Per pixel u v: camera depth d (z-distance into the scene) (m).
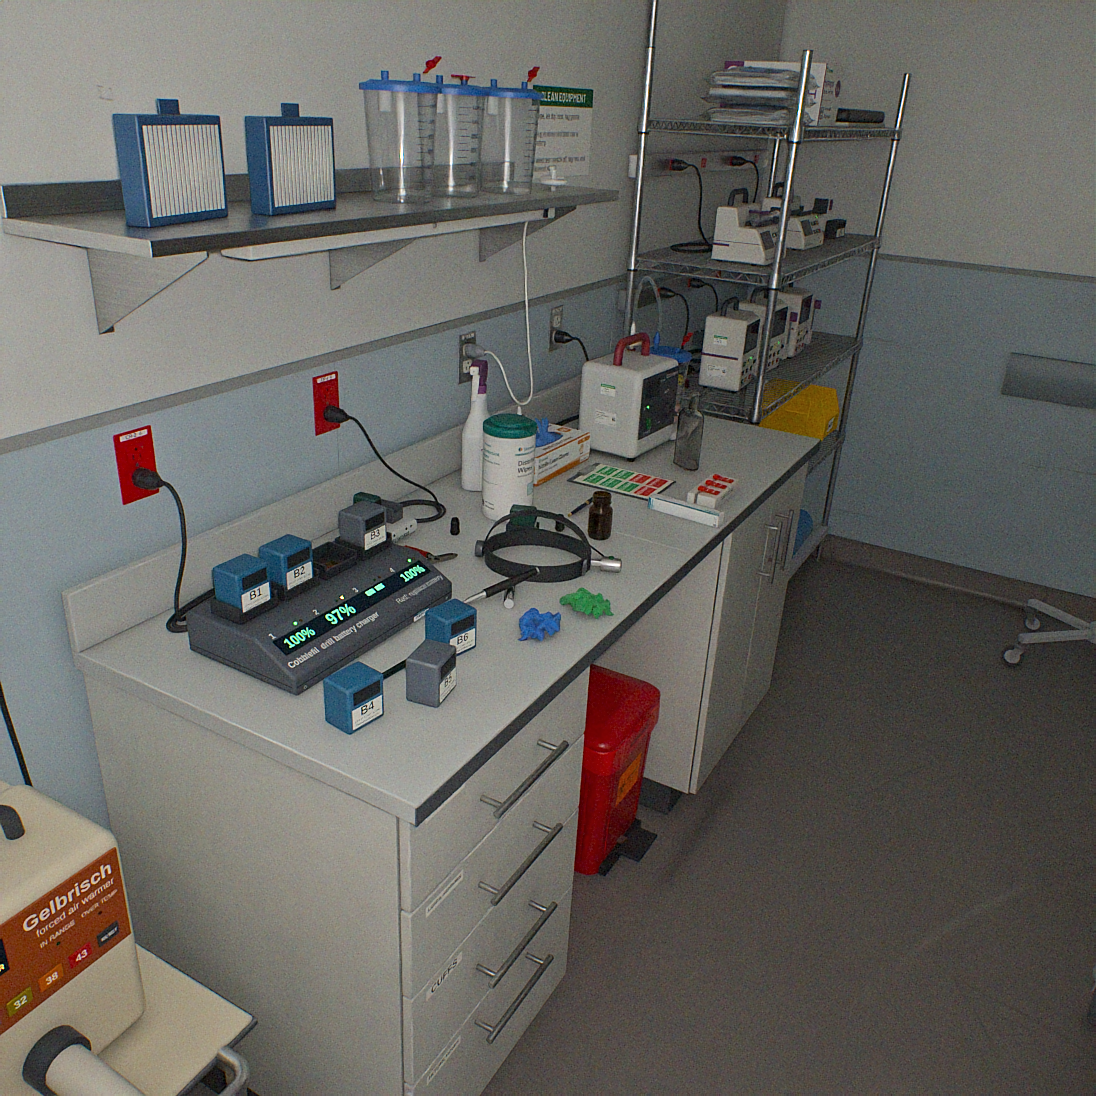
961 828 2.563
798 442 2.572
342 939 1.388
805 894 2.320
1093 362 3.362
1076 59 3.098
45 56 1.248
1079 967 2.156
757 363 2.945
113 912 1.216
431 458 2.153
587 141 2.486
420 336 2.080
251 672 1.411
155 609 1.574
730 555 2.200
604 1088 1.839
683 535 1.977
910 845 2.494
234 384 1.659
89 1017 1.229
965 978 2.114
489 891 1.443
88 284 1.380
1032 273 3.361
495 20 2.037
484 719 1.359
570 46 2.312
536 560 1.837
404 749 1.288
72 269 1.354
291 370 1.769
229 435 1.682
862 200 3.558
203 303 1.564
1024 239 3.341
